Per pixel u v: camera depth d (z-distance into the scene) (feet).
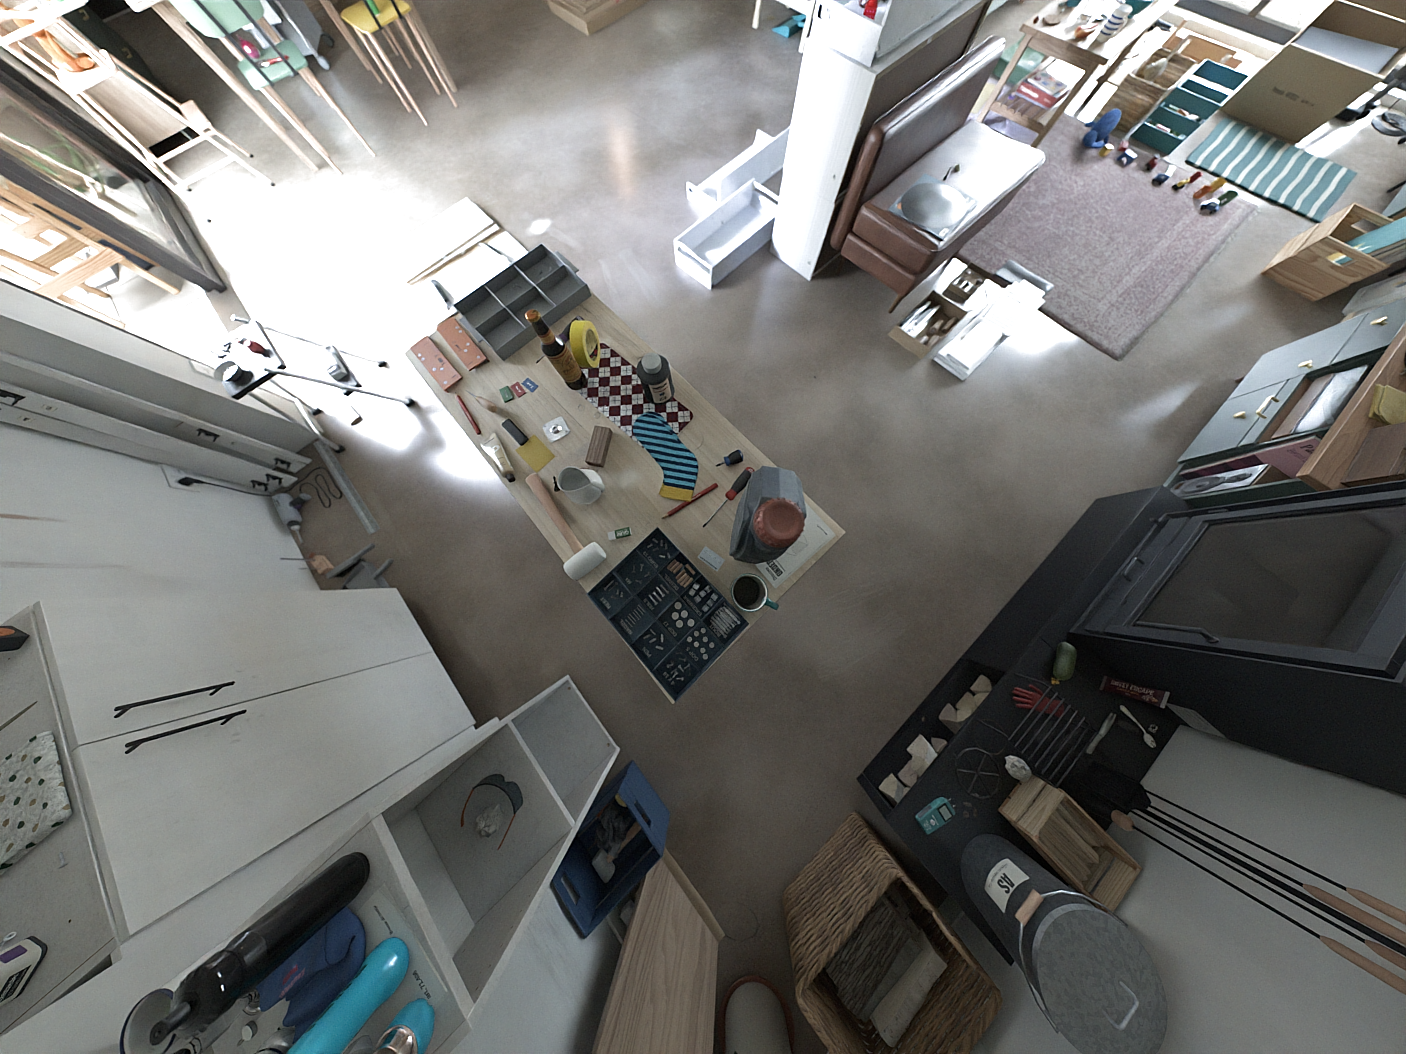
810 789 4.091
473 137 7.818
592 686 4.531
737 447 2.607
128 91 7.321
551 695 4.259
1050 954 2.378
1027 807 3.194
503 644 4.738
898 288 5.103
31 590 2.951
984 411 5.308
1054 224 6.216
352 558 4.960
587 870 3.844
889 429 5.310
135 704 2.165
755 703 4.374
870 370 5.614
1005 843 3.168
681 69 8.110
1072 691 3.581
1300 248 5.366
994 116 7.078
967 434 5.219
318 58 8.695
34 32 5.323
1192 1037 2.216
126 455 4.292
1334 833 2.399
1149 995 2.280
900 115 4.065
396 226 7.145
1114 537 4.040
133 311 6.880
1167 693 3.088
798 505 1.364
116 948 1.694
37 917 1.741
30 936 1.715
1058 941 2.392
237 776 2.368
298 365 6.272
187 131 8.296
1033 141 6.564
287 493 5.561
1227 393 5.176
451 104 8.207
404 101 8.023
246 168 7.951
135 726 2.174
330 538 5.306
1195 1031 2.224
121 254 6.281
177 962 1.725
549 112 7.923
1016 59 6.070
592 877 3.831
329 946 1.594
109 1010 1.528
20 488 3.336
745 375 5.713
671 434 2.624
